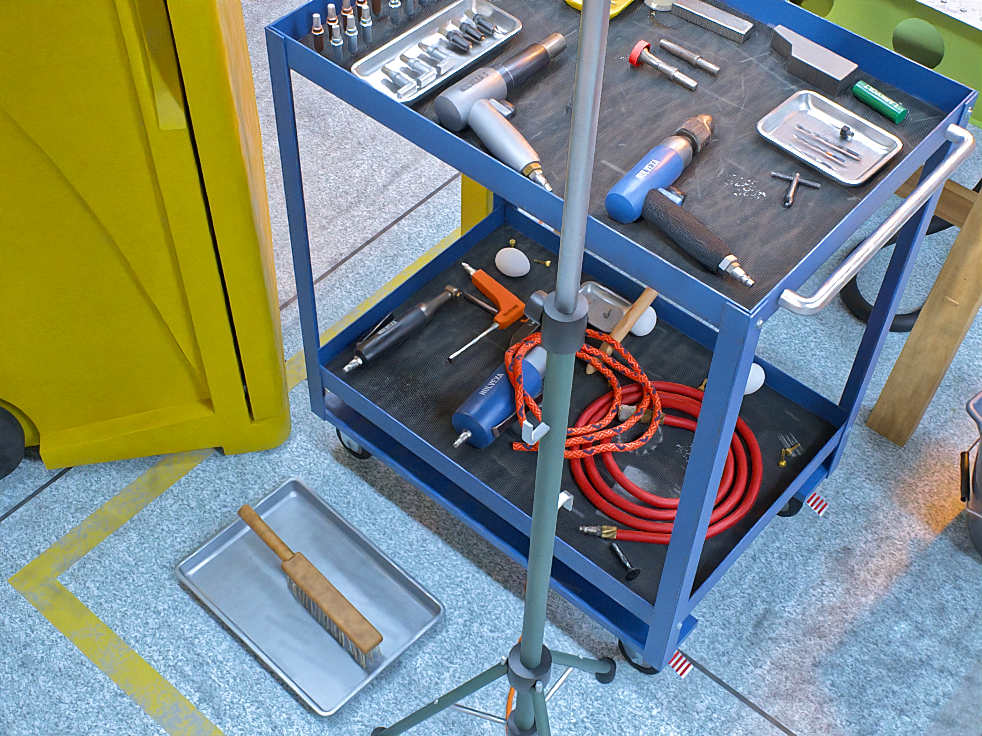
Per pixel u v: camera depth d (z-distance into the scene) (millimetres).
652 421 1937
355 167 2600
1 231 1759
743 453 1920
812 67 1538
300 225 1753
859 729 1885
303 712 1881
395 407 1975
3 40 1524
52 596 1987
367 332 2067
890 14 1607
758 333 1314
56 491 2107
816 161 1467
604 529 1828
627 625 1835
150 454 2110
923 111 1529
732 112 1519
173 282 1857
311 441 2180
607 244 1354
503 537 1920
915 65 1522
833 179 1443
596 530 1831
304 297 1866
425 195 2555
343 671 1919
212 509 2092
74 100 1602
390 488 2125
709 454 1442
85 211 1758
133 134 1655
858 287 2429
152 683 1903
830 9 1748
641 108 1520
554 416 1214
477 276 2121
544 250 2188
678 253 1375
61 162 1668
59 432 2080
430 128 1441
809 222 1409
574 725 1879
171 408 2081
